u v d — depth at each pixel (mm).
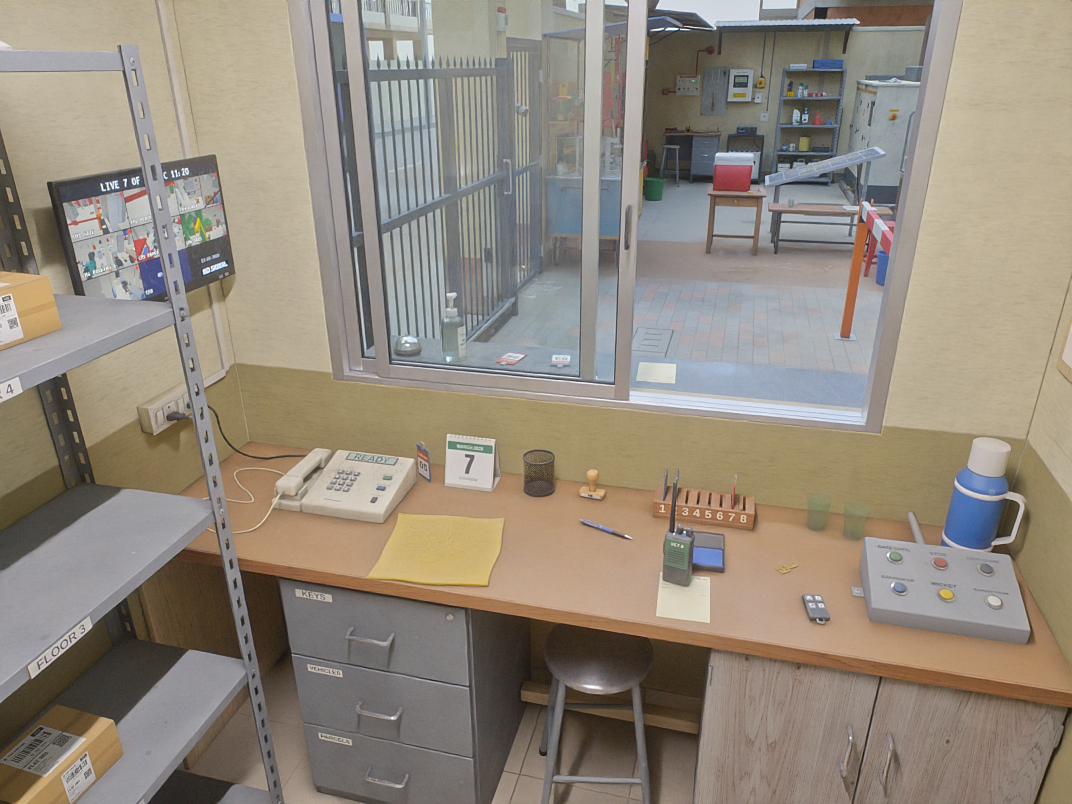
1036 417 1670
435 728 1812
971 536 1673
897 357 1710
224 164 1937
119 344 1280
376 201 1886
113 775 1480
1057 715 1390
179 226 1796
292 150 1876
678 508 1846
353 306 2042
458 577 1649
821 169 7867
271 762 1868
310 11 1772
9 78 1432
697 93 12274
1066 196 1510
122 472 1798
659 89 12469
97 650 1776
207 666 1748
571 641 1852
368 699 1831
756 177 12224
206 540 1790
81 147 1601
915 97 9386
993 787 1485
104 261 1593
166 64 1808
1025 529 1669
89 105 1610
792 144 12012
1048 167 1498
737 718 1574
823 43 11649
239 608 1677
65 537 1474
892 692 1458
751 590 1612
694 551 1717
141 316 1351
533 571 1675
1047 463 1591
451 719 1787
